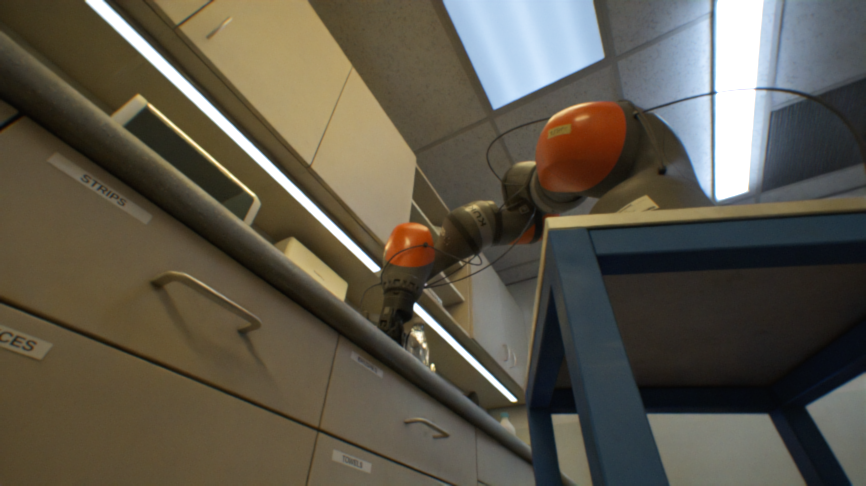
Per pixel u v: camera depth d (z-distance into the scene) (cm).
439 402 79.0
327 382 52.9
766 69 174.6
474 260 216.4
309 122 113.7
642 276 37.2
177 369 36.3
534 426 55.7
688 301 40.1
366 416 57.9
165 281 36.2
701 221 31.4
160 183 38.1
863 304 39.3
